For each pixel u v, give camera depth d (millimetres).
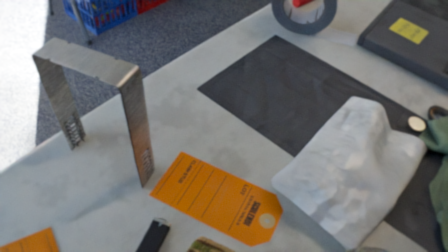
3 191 317
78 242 291
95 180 333
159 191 329
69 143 346
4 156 1211
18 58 1584
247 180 343
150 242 288
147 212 315
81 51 257
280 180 316
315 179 311
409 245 302
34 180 328
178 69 448
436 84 454
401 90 446
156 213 314
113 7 1702
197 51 475
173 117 393
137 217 311
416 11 554
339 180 311
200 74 443
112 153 356
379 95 435
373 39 485
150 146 314
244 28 518
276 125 392
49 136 1286
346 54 490
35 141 1266
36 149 354
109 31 1752
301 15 518
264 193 333
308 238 305
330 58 481
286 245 300
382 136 354
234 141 375
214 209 319
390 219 319
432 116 406
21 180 327
